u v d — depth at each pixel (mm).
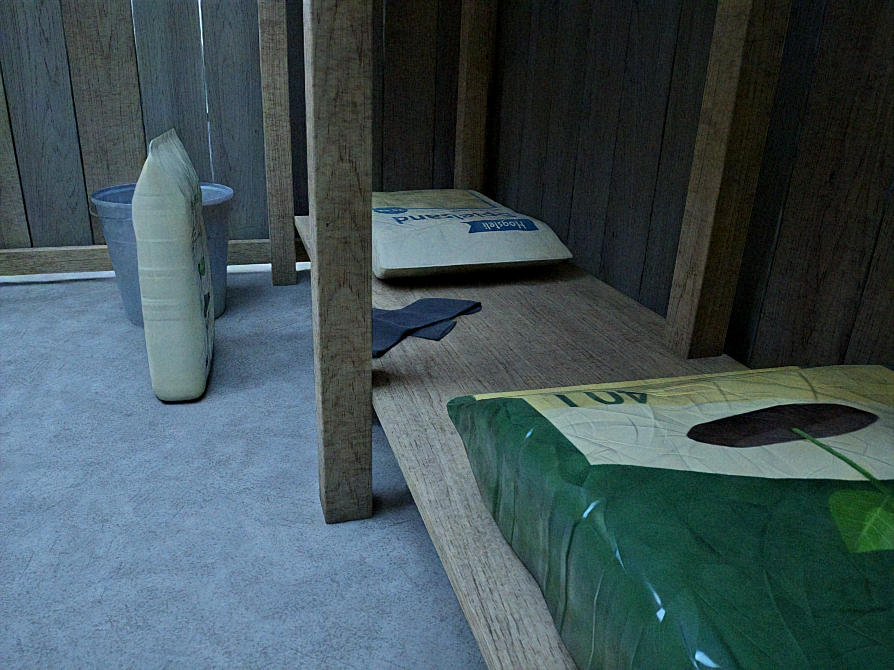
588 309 1074
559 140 1424
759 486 421
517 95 1612
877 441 477
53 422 1021
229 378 1192
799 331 841
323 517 837
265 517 832
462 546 526
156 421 1039
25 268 1597
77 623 658
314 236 695
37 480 878
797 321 843
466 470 627
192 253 1034
